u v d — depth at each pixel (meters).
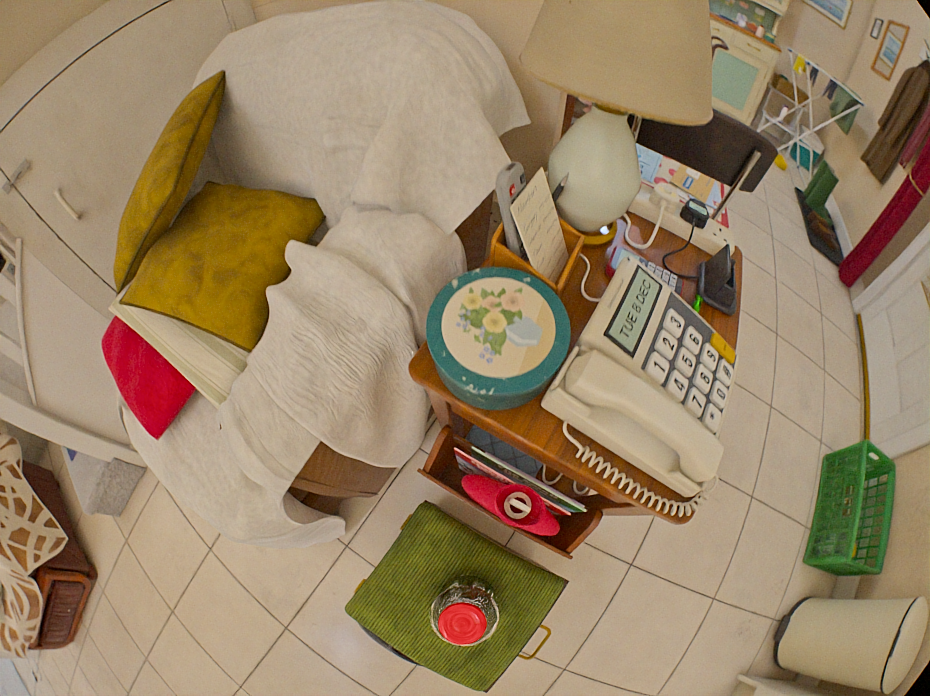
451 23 0.296
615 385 0.284
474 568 0.550
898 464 0.451
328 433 0.391
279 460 0.350
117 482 0.791
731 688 0.433
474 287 0.369
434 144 0.359
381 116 0.346
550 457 0.347
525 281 0.369
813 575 0.546
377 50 0.294
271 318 0.430
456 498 0.870
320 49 0.321
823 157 1.463
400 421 0.573
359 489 0.619
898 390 0.571
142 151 0.557
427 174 0.393
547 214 0.389
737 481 0.789
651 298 0.347
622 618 0.659
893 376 0.623
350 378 0.399
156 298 0.393
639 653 0.593
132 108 0.464
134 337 0.499
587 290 0.437
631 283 0.350
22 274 0.365
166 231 0.433
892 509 0.380
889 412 0.598
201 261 0.413
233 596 0.725
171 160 0.334
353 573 0.779
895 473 0.434
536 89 0.500
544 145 0.595
